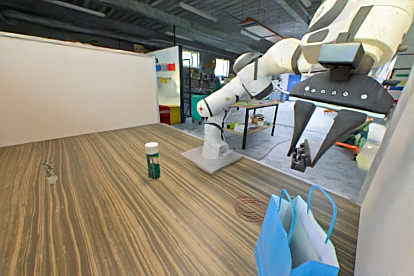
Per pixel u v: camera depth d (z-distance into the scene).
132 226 0.544
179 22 6.409
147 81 1.698
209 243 0.497
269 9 5.399
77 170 0.861
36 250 0.457
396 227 0.280
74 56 1.250
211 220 0.581
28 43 1.074
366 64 0.230
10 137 1.124
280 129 4.501
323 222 0.591
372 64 0.235
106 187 0.735
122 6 4.943
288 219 0.421
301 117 0.275
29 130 1.180
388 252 0.276
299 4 4.968
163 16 5.912
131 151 1.116
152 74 1.717
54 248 0.465
